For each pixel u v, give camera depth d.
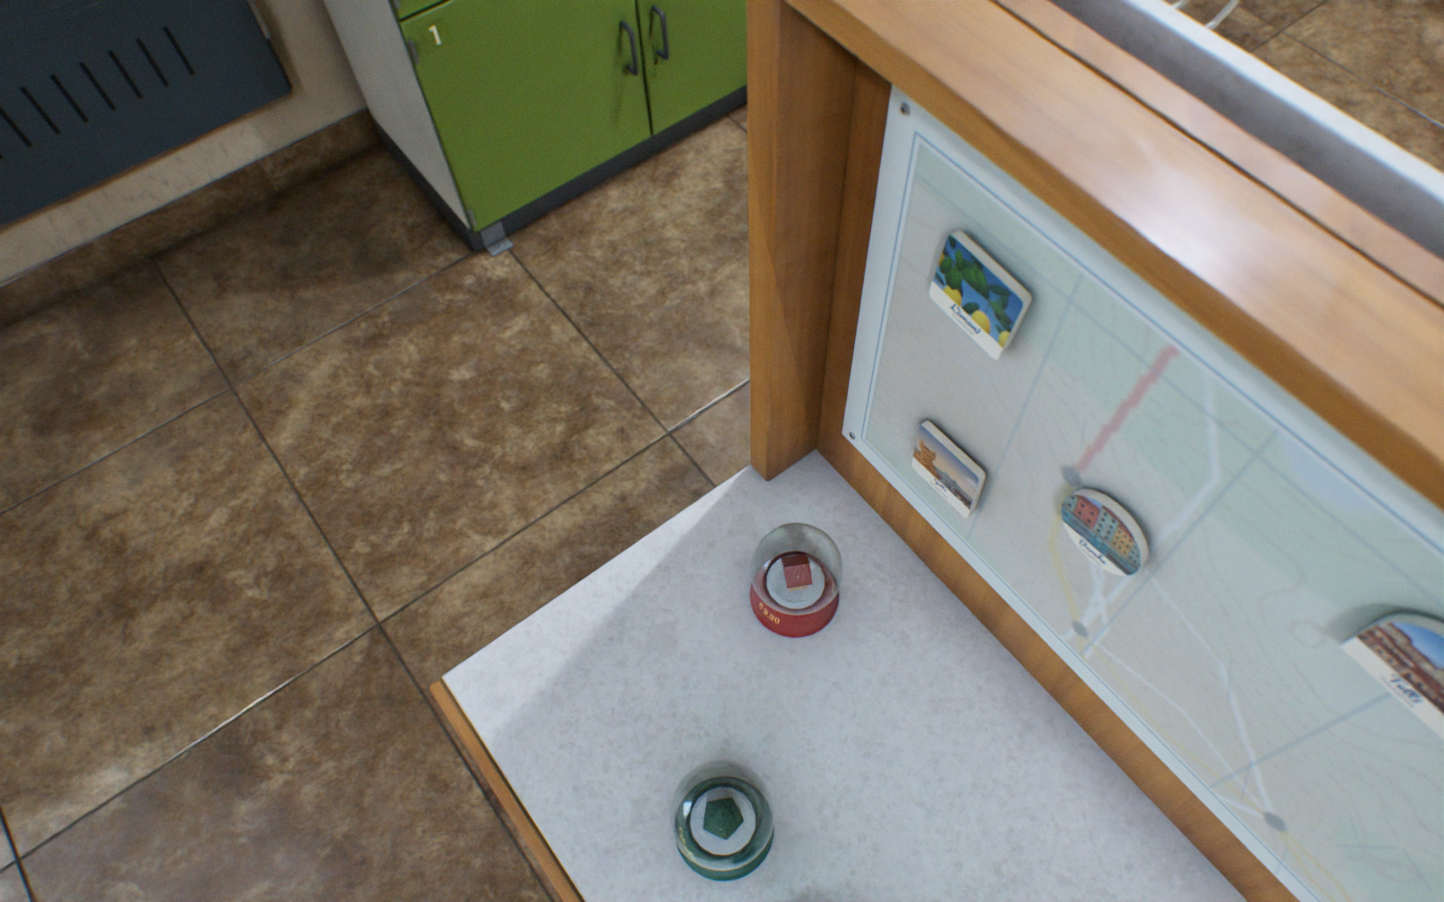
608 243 2.141
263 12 1.946
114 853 1.538
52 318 2.070
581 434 1.901
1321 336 0.333
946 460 0.663
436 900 1.494
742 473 0.870
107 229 2.054
